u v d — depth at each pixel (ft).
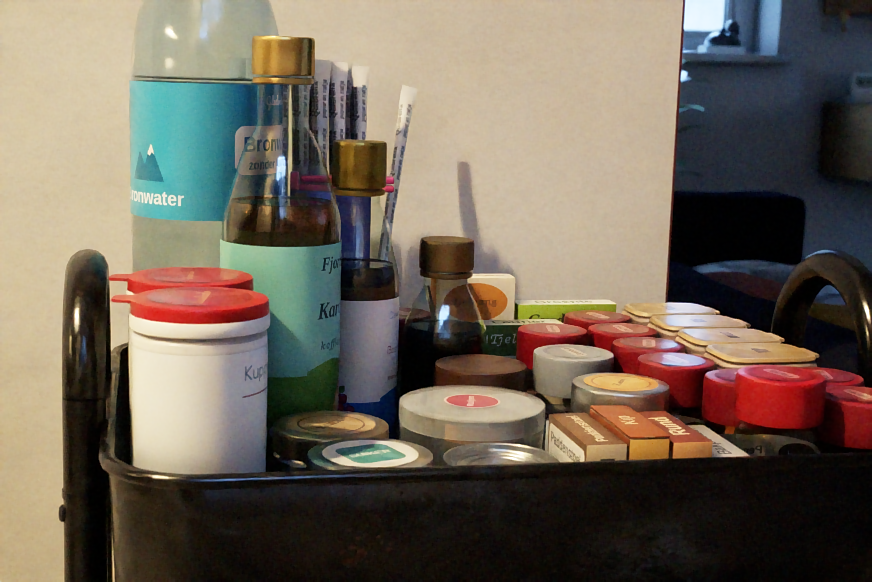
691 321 2.750
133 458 1.990
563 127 3.186
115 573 2.021
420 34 3.079
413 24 3.072
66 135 2.954
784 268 8.250
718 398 2.278
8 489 3.055
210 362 1.904
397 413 2.789
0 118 2.920
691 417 2.509
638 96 3.212
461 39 3.101
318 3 3.020
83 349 2.120
